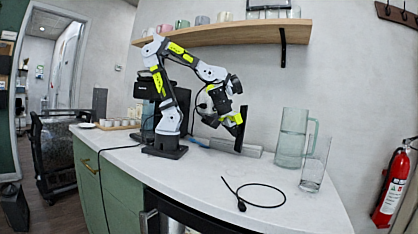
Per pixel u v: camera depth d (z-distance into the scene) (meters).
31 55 2.824
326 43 0.607
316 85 0.639
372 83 0.504
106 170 0.535
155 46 0.553
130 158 0.477
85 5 1.551
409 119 0.392
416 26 0.303
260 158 0.631
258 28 0.596
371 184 0.485
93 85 1.933
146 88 0.644
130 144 0.618
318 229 0.208
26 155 1.519
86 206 0.735
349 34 0.546
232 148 0.679
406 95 0.403
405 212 0.304
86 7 1.574
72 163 1.234
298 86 0.678
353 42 0.540
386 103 0.468
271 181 0.422
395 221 0.345
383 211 0.362
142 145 0.632
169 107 0.561
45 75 3.374
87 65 1.804
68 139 1.200
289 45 0.692
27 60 2.659
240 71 0.811
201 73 0.557
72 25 2.439
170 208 0.378
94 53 1.863
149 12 1.160
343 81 0.577
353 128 0.554
